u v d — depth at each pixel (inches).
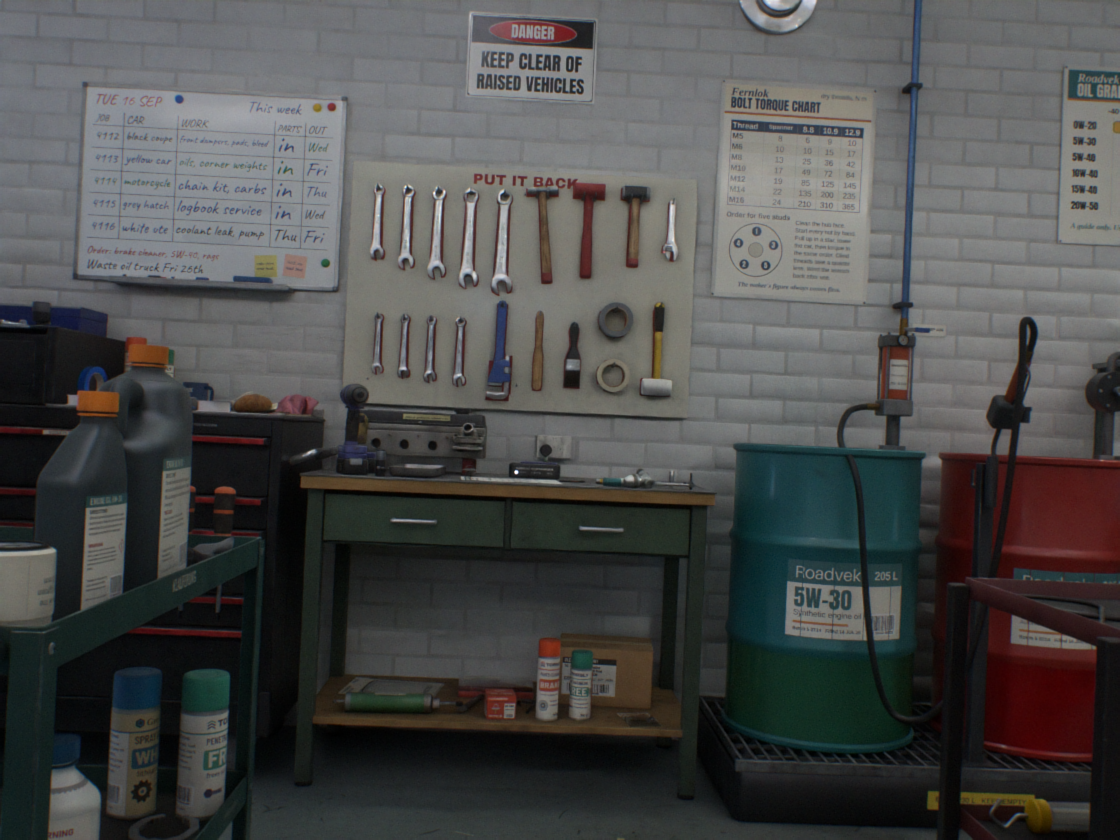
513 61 144.36
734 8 145.63
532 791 121.22
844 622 119.14
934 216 146.25
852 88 145.80
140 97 142.25
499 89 144.26
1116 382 126.44
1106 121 146.93
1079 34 147.15
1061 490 120.47
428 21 144.17
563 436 142.94
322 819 109.77
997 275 146.49
